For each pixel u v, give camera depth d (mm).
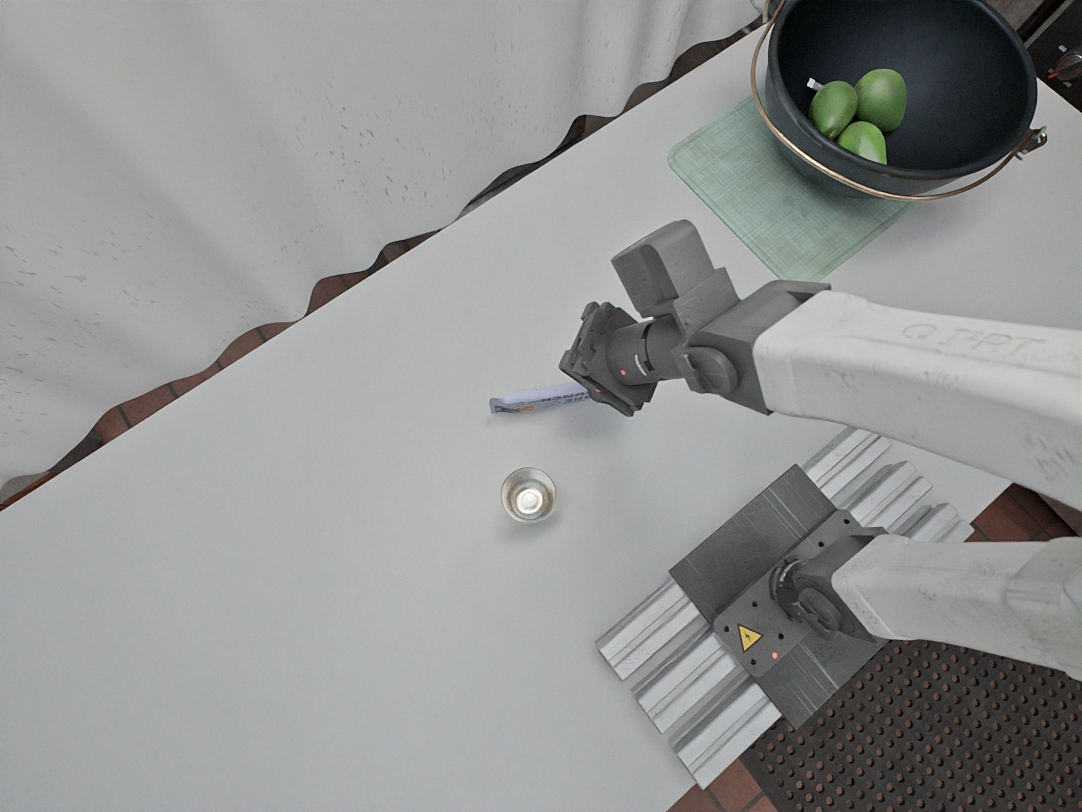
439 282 642
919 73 658
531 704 522
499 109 587
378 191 567
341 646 534
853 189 584
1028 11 788
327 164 497
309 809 496
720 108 716
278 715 517
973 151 599
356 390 604
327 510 569
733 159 692
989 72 607
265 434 589
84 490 570
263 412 596
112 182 388
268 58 389
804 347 255
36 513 563
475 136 589
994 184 691
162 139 381
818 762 1225
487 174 660
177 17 334
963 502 581
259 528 563
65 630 534
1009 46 584
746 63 737
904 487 551
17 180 354
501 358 617
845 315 255
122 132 354
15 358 463
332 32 400
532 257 653
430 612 543
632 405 476
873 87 625
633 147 698
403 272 645
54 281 415
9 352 454
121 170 377
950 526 541
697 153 694
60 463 1240
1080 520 1229
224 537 560
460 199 649
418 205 609
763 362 276
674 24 648
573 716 520
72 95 320
